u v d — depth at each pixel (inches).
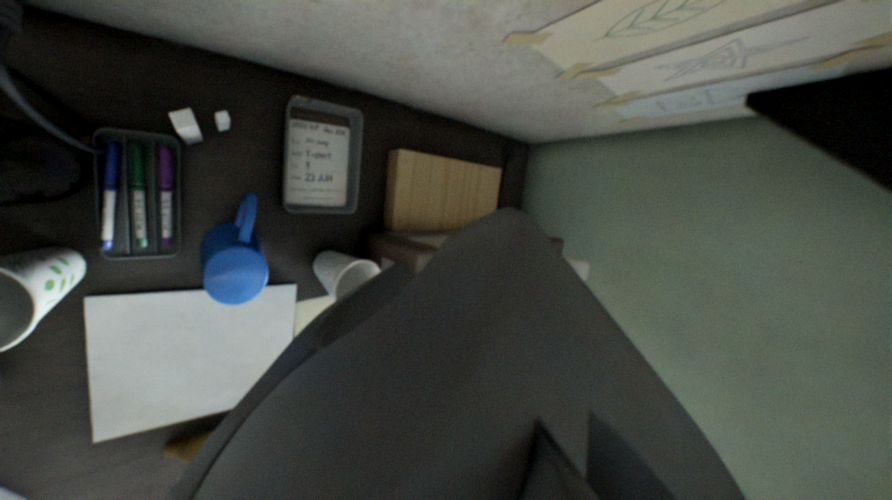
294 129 13.99
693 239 16.31
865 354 11.25
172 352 12.72
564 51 9.91
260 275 10.23
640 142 18.65
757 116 14.05
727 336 14.97
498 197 23.49
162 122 11.39
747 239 14.39
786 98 10.60
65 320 10.77
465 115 18.96
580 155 22.16
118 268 11.43
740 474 14.28
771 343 13.58
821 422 12.15
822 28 7.25
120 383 11.83
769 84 10.62
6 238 9.54
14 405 10.32
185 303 12.68
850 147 9.35
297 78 13.86
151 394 12.53
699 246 16.07
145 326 12.00
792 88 10.46
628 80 11.59
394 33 9.89
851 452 11.43
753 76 10.16
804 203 12.75
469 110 17.83
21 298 9.12
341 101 15.25
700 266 16.02
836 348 11.89
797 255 12.93
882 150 8.81
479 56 10.98
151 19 9.68
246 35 10.59
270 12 9.09
